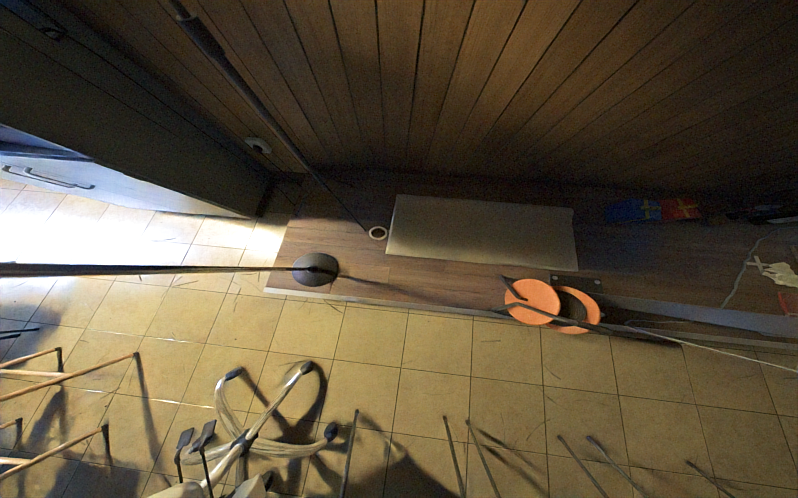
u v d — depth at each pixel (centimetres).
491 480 59.6
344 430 79.4
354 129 69.1
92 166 49.8
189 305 95.8
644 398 80.9
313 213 88.4
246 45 44.9
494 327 90.2
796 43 35.3
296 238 84.8
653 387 81.9
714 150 62.4
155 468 76.8
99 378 86.8
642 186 87.5
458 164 84.6
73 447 79.3
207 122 71.3
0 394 85.6
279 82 53.5
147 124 55.6
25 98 37.9
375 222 86.4
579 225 84.1
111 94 48.2
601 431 77.7
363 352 88.0
